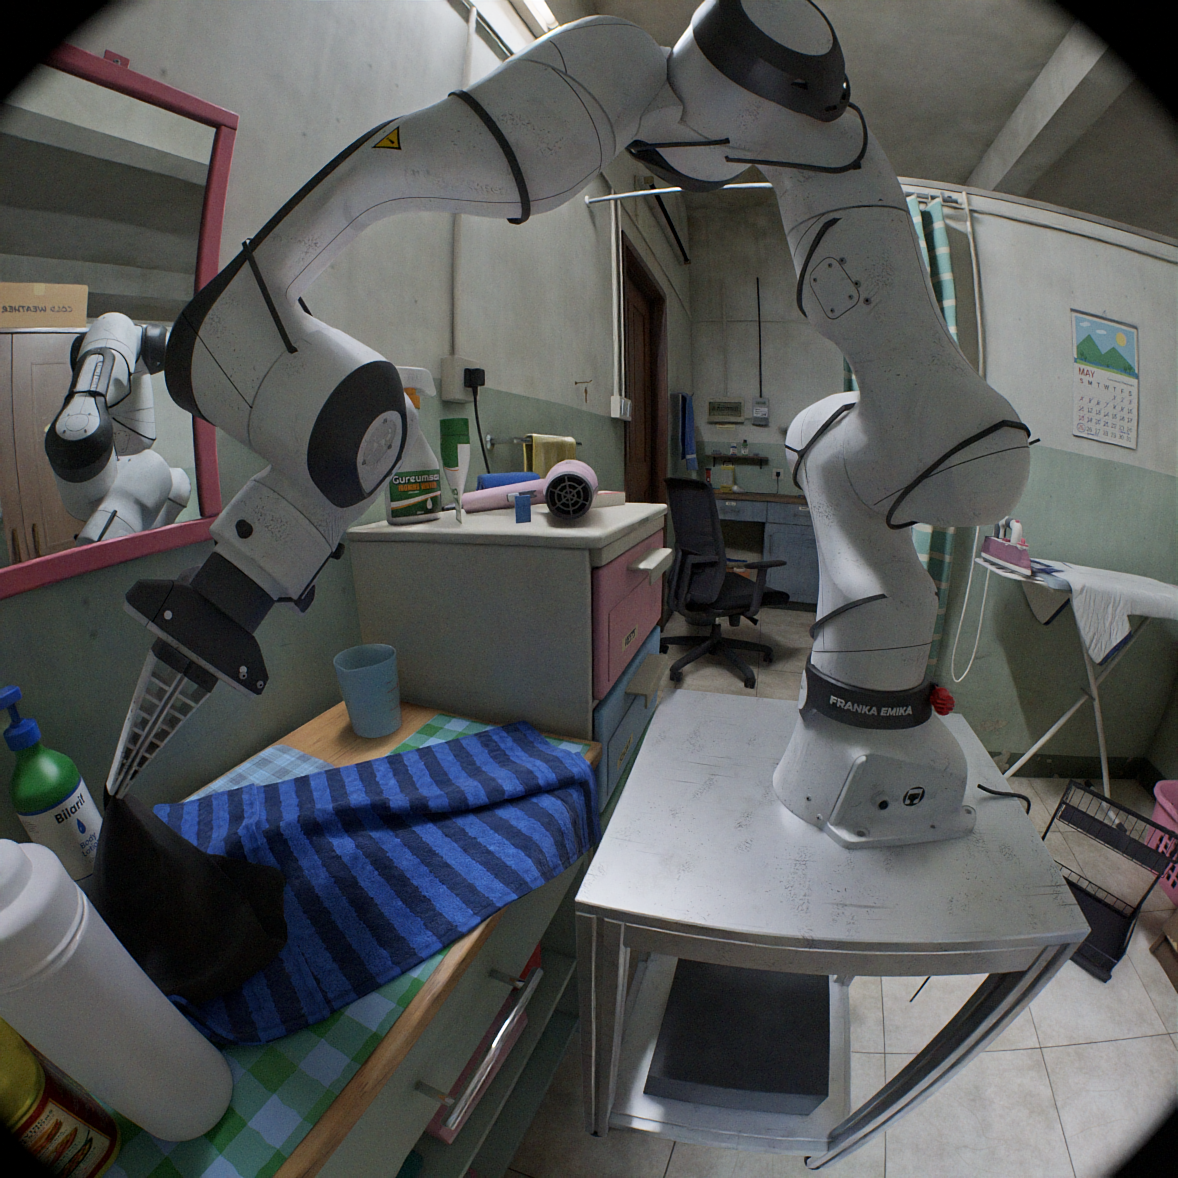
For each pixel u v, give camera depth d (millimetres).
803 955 296
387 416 269
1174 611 756
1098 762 1248
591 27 176
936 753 361
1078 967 631
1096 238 770
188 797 424
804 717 424
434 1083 275
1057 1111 365
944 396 247
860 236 253
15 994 73
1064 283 895
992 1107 434
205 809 399
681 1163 501
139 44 171
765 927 302
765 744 542
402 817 434
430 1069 272
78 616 319
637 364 2411
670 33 1261
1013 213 885
